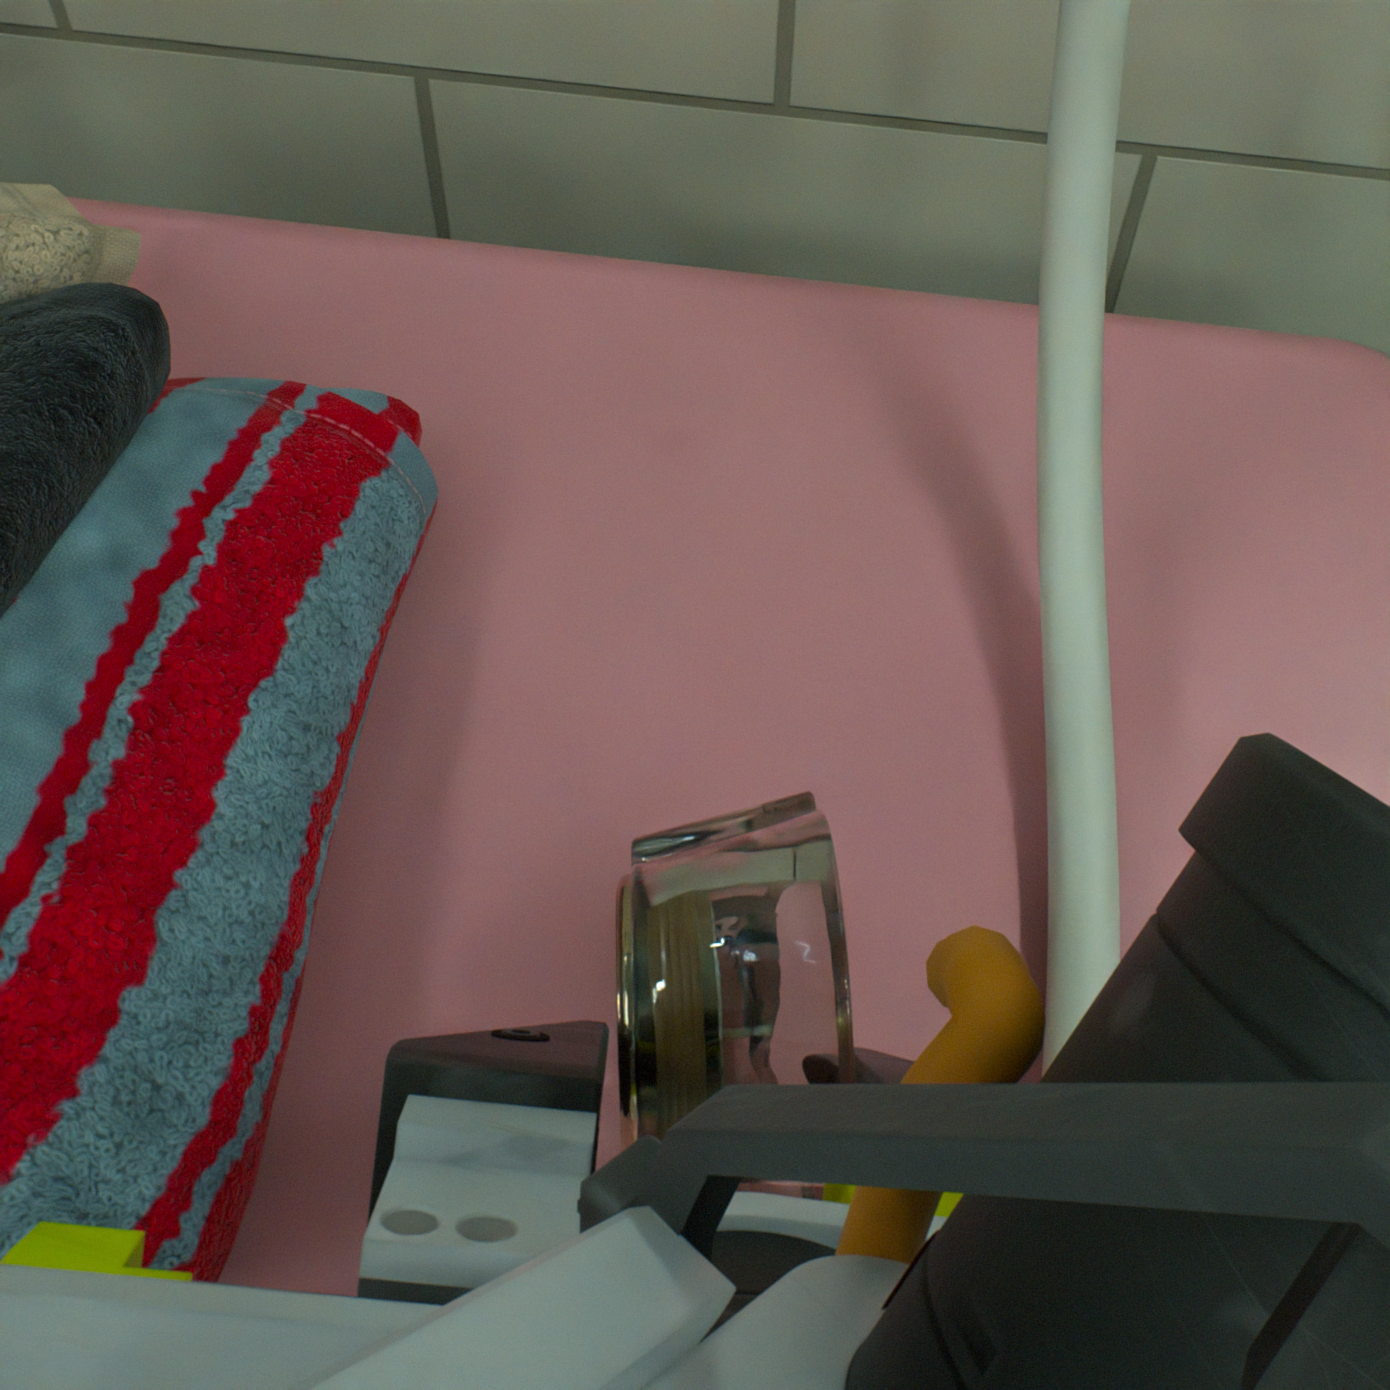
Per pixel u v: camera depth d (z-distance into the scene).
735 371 0.420
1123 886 0.340
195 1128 0.275
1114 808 0.335
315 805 0.321
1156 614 0.379
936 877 0.340
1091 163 0.337
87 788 0.297
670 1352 0.089
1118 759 0.357
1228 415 0.415
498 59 0.478
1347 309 0.510
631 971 0.252
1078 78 0.330
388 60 0.483
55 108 0.514
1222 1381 0.081
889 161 0.488
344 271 0.437
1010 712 0.363
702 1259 0.095
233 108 0.505
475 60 0.479
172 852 0.298
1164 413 0.415
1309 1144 0.066
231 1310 0.174
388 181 0.520
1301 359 0.427
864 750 0.357
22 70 0.504
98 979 0.279
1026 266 0.513
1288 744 0.100
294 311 0.428
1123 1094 0.077
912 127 0.478
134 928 0.286
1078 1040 0.102
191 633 0.323
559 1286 0.083
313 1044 0.316
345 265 0.438
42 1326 0.173
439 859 0.339
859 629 0.375
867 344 0.426
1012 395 0.417
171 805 0.303
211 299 0.430
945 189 0.494
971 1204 0.101
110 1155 0.265
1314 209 0.482
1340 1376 0.069
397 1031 0.318
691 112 0.484
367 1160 0.304
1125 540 0.392
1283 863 0.091
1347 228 0.486
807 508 0.395
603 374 0.418
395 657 0.368
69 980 0.276
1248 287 0.508
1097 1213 0.090
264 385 0.371
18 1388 0.173
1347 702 0.367
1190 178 0.479
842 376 0.420
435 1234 0.186
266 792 0.314
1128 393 0.419
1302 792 0.093
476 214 0.526
